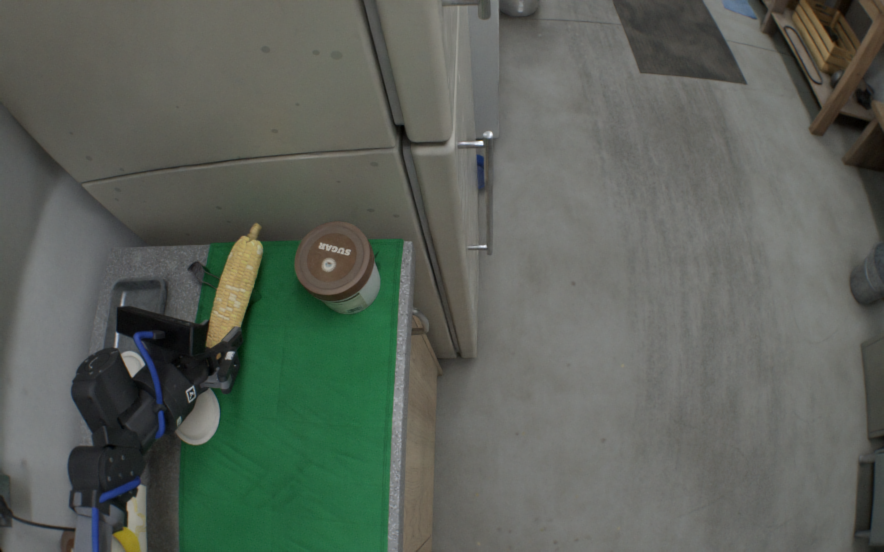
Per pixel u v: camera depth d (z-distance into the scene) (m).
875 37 1.142
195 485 0.566
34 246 0.545
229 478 0.570
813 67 1.758
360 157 0.560
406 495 0.829
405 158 0.582
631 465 1.362
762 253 1.596
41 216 0.560
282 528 0.542
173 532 0.537
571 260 1.642
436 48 0.406
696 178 1.738
